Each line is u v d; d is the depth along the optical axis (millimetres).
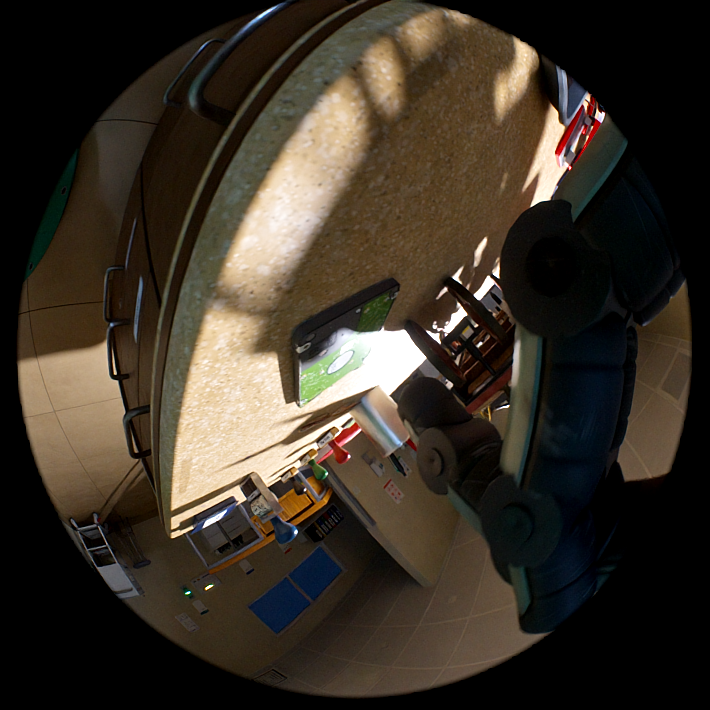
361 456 2899
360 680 751
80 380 620
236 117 54
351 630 1773
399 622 1575
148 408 225
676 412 588
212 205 59
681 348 741
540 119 94
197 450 133
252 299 80
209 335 77
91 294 508
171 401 92
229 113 92
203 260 62
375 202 84
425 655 888
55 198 167
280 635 1817
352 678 808
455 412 65
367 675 822
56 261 310
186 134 146
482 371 263
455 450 54
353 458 2801
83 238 374
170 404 93
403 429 390
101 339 640
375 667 933
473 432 59
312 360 137
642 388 1352
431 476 61
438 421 65
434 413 67
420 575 2008
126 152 323
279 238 69
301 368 135
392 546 2162
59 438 570
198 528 302
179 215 139
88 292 493
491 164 111
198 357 80
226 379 104
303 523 3551
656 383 1112
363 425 409
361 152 61
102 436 893
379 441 394
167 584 1521
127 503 1570
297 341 113
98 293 533
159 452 131
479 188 126
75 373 581
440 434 59
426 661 797
